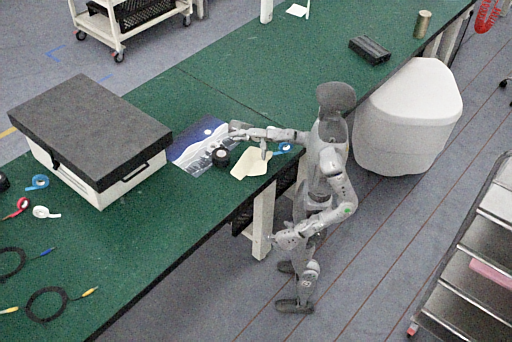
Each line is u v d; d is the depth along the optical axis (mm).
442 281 2118
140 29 3967
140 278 1727
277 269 2693
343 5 3106
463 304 2347
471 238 1973
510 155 1553
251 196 2016
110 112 1977
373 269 2705
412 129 2690
